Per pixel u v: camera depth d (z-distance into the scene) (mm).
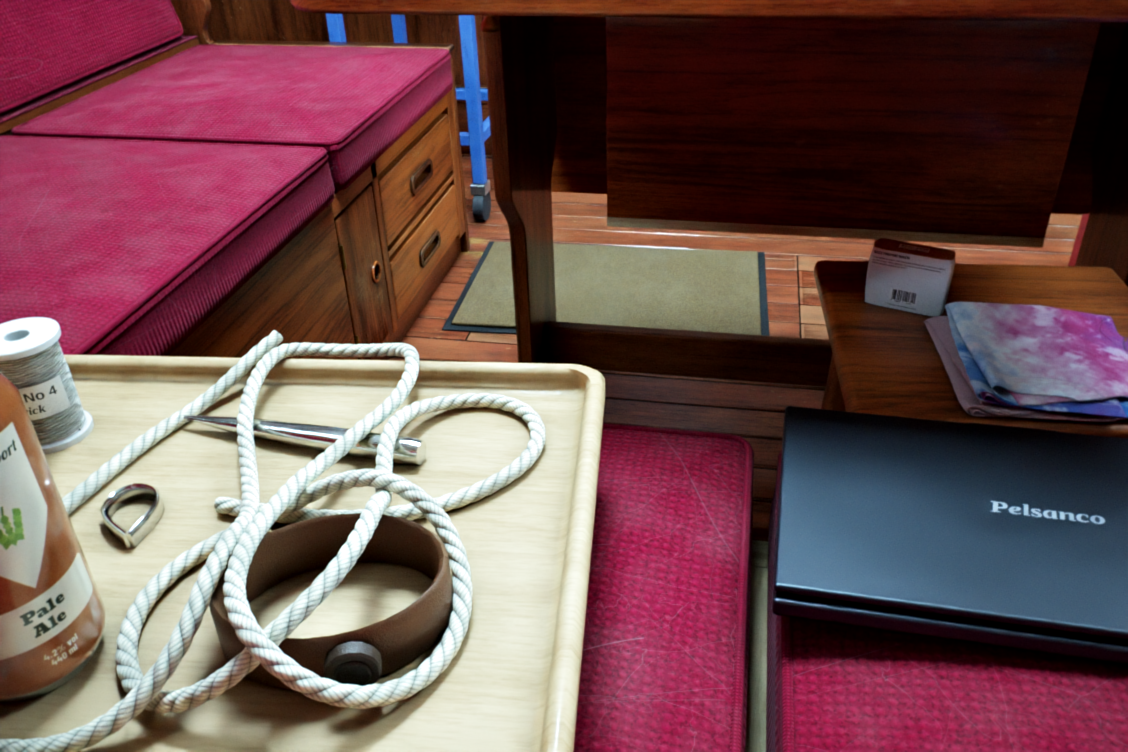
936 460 625
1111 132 1195
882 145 1041
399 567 472
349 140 1351
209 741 387
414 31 2450
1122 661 478
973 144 1022
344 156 1342
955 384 766
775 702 506
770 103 1039
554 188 1447
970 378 750
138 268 960
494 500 516
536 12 626
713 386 1552
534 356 1347
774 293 1829
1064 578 514
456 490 524
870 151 1047
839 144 1049
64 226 1029
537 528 495
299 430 555
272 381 626
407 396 609
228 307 1090
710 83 1040
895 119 1024
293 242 1236
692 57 1029
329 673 390
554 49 1322
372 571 470
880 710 478
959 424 668
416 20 2434
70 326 859
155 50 1775
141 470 548
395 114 1520
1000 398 726
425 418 586
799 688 499
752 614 646
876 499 585
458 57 2464
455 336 1718
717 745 470
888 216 1082
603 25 1305
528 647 425
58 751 376
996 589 507
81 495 519
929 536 550
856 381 783
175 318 963
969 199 1055
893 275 870
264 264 1141
